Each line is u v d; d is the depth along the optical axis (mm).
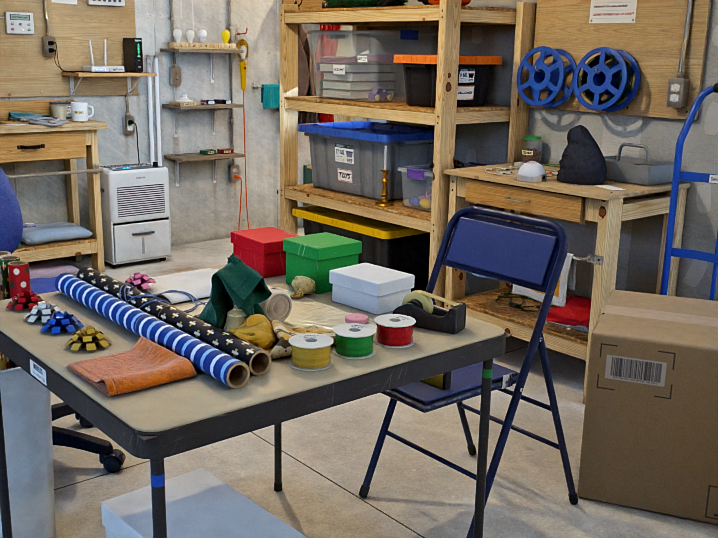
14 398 2144
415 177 3900
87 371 1555
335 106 4151
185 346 1612
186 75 5638
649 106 3487
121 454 2733
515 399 2285
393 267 4180
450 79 3614
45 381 1638
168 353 1607
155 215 5245
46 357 1653
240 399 1472
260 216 6220
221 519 2109
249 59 5910
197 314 1930
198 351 1579
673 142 3451
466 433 2834
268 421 1488
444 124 3643
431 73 3789
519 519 2491
